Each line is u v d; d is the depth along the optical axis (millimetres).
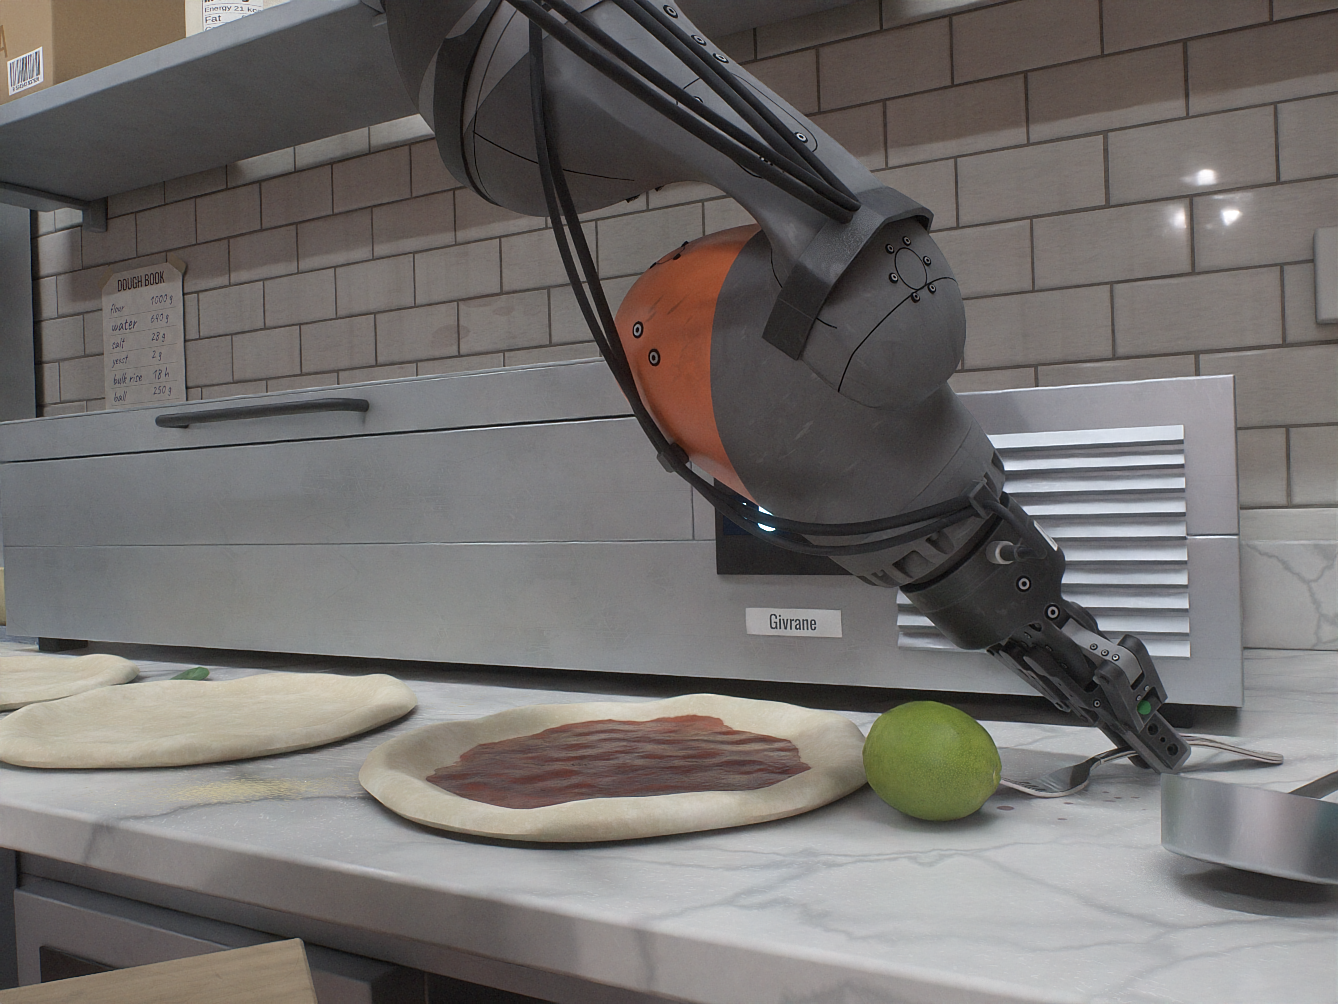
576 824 491
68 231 1876
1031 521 543
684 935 399
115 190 1734
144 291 1772
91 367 1853
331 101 1387
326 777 637
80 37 1420
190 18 1407
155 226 1763
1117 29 1064
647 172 489
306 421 1017
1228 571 651
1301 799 386
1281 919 385
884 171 1182
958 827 505
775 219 455
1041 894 419
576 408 872
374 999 518
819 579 777
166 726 776
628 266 1338
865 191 463
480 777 607
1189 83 1036
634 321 519
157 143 1519
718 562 812
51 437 1210
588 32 387
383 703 791
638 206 1329
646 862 472
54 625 1215
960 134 1141
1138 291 1062
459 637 935
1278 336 1005
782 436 487
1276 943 365
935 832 499
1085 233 1084
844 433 486
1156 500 668
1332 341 985
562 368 878
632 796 561
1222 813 396
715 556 816
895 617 751
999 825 505
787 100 1233
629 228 1336
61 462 1202
